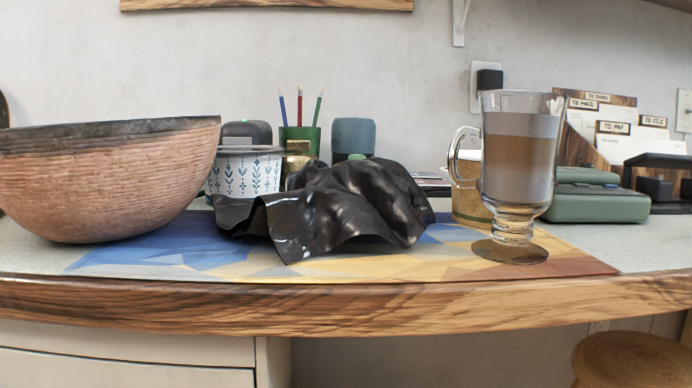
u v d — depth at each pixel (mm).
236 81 880
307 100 897
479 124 927
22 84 845
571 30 897
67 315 297
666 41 912
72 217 324
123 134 313
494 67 900
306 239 365
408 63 894
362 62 888
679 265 346
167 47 857
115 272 315
